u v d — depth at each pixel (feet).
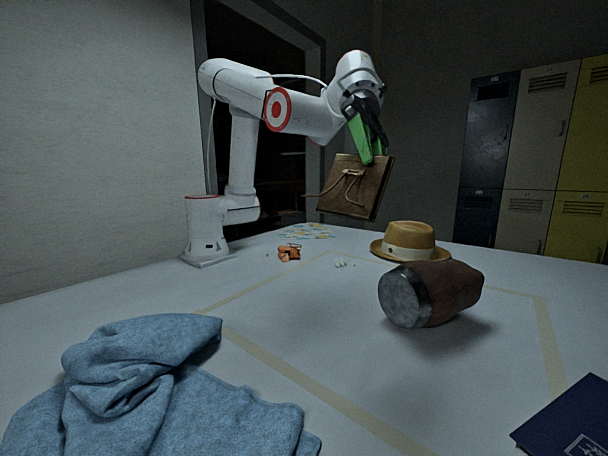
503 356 1.429
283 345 1.535
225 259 2.966
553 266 2.713
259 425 1.033
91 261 3.521
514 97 6.213
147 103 3.832
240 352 1.480
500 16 7.207
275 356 1.444
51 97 3.026
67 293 2.214
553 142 5.941
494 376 1.293
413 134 9.077
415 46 8.582
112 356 1.202
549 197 6.140
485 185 6.854
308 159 7.851
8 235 2.887
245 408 1.100
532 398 1.168
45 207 3.097
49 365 1.394
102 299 2.105
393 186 9.810
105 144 3.489
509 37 7.169
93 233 3.501
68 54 3.097
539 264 2.773
